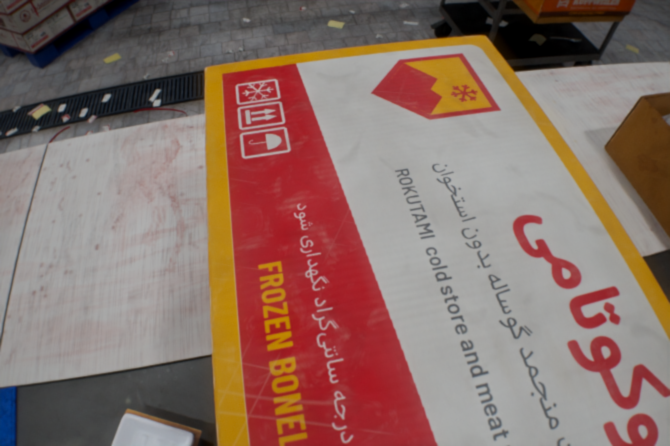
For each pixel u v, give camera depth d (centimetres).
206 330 64.4
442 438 26.0
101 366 60.8
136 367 61.0
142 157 86.1
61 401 57.5
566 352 29.0
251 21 272.7
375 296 31.8
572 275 32.7
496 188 37.9
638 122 75.9
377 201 37.1
